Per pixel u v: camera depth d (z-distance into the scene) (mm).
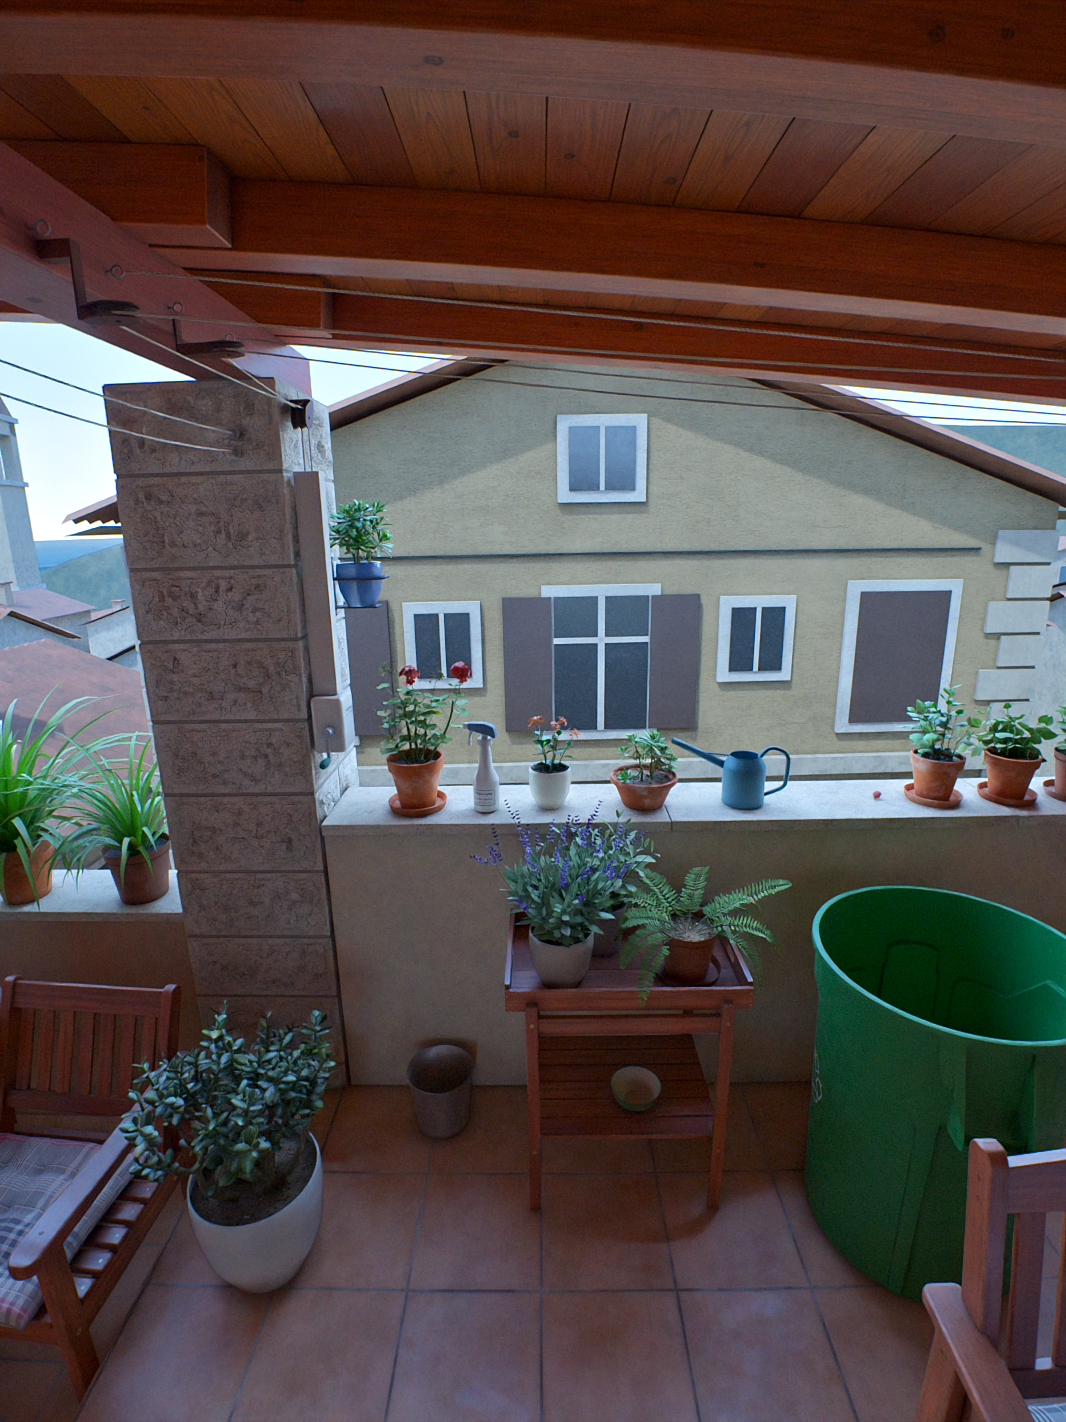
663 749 2079
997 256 1209
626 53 639
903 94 662
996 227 1166
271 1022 2154
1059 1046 1284
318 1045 1704
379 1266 1665
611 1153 1972
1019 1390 956
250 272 1690
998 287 1222
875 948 1910
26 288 1030
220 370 1622
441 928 2090
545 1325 1530
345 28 628
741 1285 1604
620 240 1213
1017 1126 1341
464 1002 2155
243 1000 2155
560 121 965
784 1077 2213
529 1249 1703
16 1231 1532
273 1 617
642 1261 1667
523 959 1864
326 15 619
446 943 2103
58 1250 1391
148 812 2273
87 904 2203
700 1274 1633
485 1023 2173
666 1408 1369
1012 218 1127
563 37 624
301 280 1691
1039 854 2007
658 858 2024
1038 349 1811
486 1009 2160
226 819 1993
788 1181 1868
